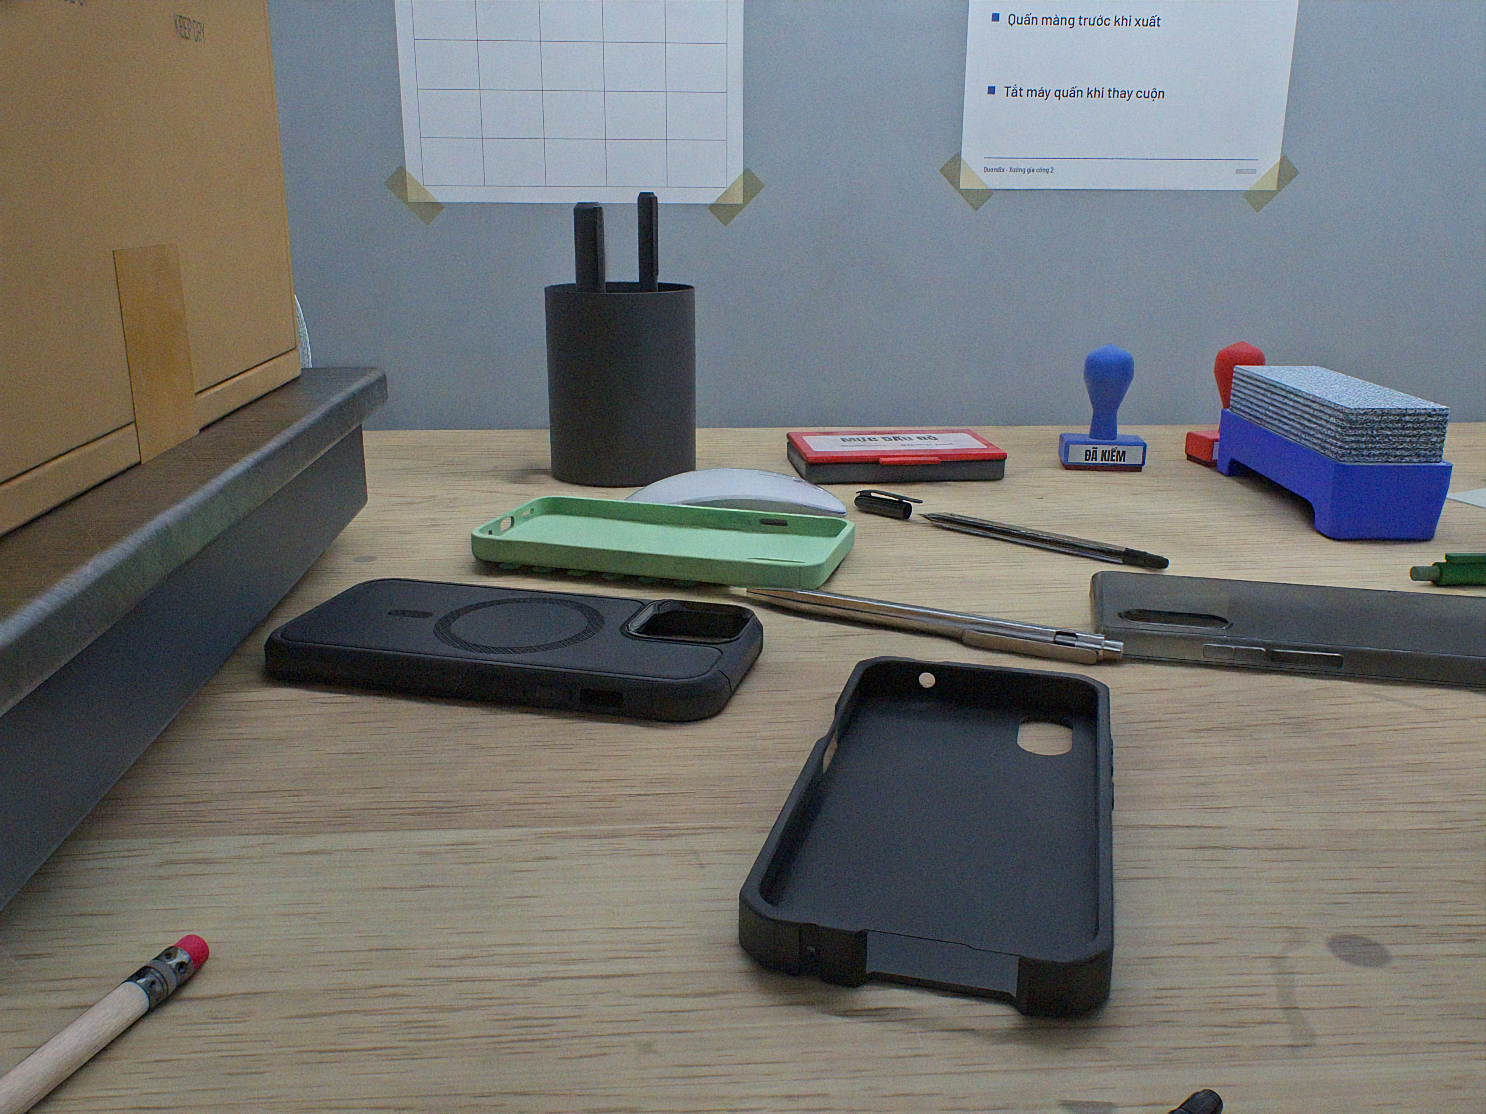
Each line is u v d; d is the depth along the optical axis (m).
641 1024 0.240
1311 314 0.853
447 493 0.650
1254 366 0.688
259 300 0.473
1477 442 0.796
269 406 0.458
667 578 0.512
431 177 0.789
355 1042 0.234
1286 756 0.355
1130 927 0.272
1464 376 0.873
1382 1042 0.236
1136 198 0.823
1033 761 0.345
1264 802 0.328
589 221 0.646
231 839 0.307
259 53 0.478
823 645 0.438
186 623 0.345
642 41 0.775
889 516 0.610
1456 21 0.806
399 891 0.284
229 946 0.264
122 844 0.304
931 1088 0.223
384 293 0.807
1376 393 0.600
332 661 0.397
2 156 0.288
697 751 0.356
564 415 0.664
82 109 0.329
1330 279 0.847
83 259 0.328
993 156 0.809
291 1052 0.232
